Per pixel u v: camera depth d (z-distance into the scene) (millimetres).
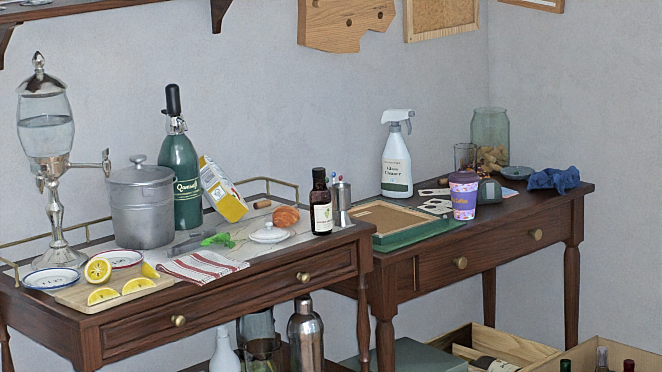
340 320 3467
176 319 2516
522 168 3590
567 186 3404
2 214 2702
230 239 2806
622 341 3544
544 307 3742
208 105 3027
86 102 2795
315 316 2908
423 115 3549
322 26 3186
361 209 3274
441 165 3638
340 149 3352
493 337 3726
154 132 2934
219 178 2924
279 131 3195
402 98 3479
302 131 3248
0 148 2672
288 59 3173
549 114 3567
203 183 2938
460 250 3146
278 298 2727
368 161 3432
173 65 2937
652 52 3261
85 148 2814
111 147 2861
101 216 2875
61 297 2449
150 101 2911
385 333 3031
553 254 3669
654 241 3385
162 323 2534
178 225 2876
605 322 3576
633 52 3305
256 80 3115
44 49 2701
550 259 3682
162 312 2527
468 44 3626
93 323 2386
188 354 3121
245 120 3113
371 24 3302
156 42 2894
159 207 2746
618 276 3504
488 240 3215
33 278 2585
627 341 3530
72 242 2834
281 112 3188
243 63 3077
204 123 3029
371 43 3361
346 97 3333
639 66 3301
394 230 3065
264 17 3097
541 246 3400
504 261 3301
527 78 3600
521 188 3454
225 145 3084
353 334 3512
